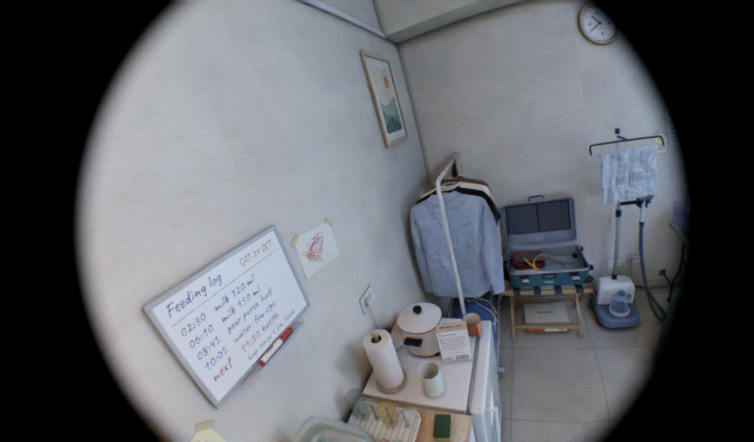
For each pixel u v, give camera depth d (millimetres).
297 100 959
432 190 1807
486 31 1802
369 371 1200
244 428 626
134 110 482
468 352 1086
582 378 1612
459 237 1623
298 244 893
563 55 1684
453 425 869
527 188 2161
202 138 626
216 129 663
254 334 692
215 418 565
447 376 1064
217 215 649
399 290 1595
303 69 1003
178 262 551
